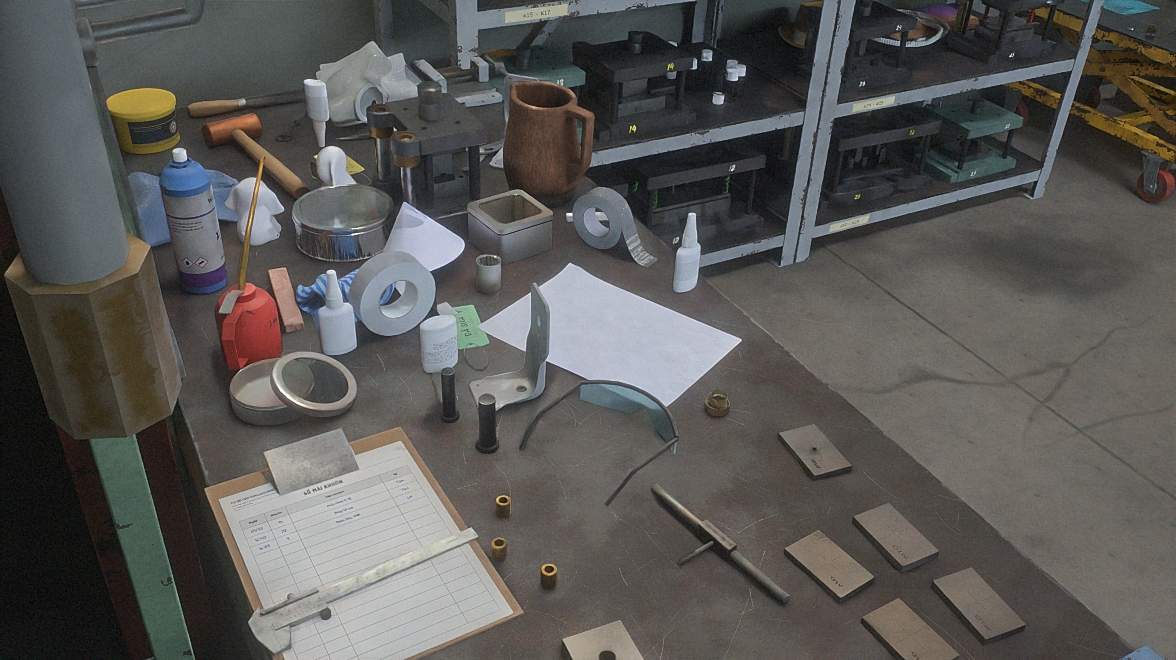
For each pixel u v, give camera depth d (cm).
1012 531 234.9
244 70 283.9
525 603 104.1
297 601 102.0
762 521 114.7
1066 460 255.6
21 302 22.8
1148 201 372.7
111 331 23.1
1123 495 246.0
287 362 127.9
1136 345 298.1
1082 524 237.5
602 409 129.8
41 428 76.1
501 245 155.3
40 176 21.1
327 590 103.3
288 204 170.6
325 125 196.6
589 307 148.5
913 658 99.3
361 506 113.6
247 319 129.9
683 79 278.4
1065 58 341.2
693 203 313.7
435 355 124.0
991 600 105.3
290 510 112.7
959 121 348.4
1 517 68.7
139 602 47.1
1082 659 100.9
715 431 127.1
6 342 84.6
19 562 65.6
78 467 53.5
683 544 111.5
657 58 272.8
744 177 350.9
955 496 119.1
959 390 277.5
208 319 142.7
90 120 21.4
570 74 261.1
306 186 171.8
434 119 163.4
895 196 343.3
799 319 302.8
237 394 129.4
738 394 133.3
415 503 114.3
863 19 305.8
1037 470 252.2
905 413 268.5
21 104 20.3
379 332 139.4
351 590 103.4
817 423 129.1
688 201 312.8
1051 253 340.3
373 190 163.8
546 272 156.0
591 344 141.1
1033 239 347.7
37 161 20.9
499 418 127.6
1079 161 400.2
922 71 326.2
